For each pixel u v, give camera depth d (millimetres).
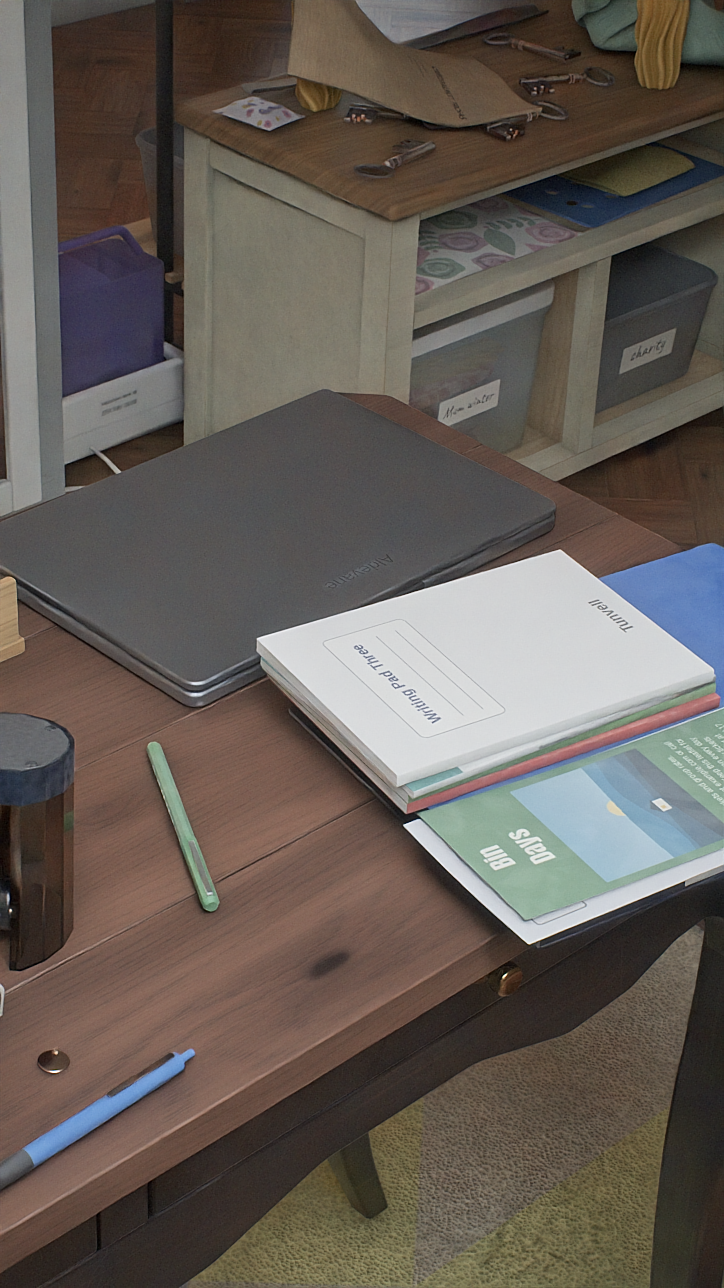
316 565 1471
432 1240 2129
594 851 1230
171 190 3379
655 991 2423
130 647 1386
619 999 2411
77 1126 1073
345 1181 2089
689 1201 1647
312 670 1316
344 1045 1156
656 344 3298
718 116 3083
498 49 3146
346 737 1277
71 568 1455
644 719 1325
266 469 1570
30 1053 1125
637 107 2986
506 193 3145
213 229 3001
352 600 1438
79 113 4429
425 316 2846
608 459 3386
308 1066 1142
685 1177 1640
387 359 2831
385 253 2762
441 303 2857
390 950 1198
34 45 2654
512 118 2904
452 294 2879
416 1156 2215
